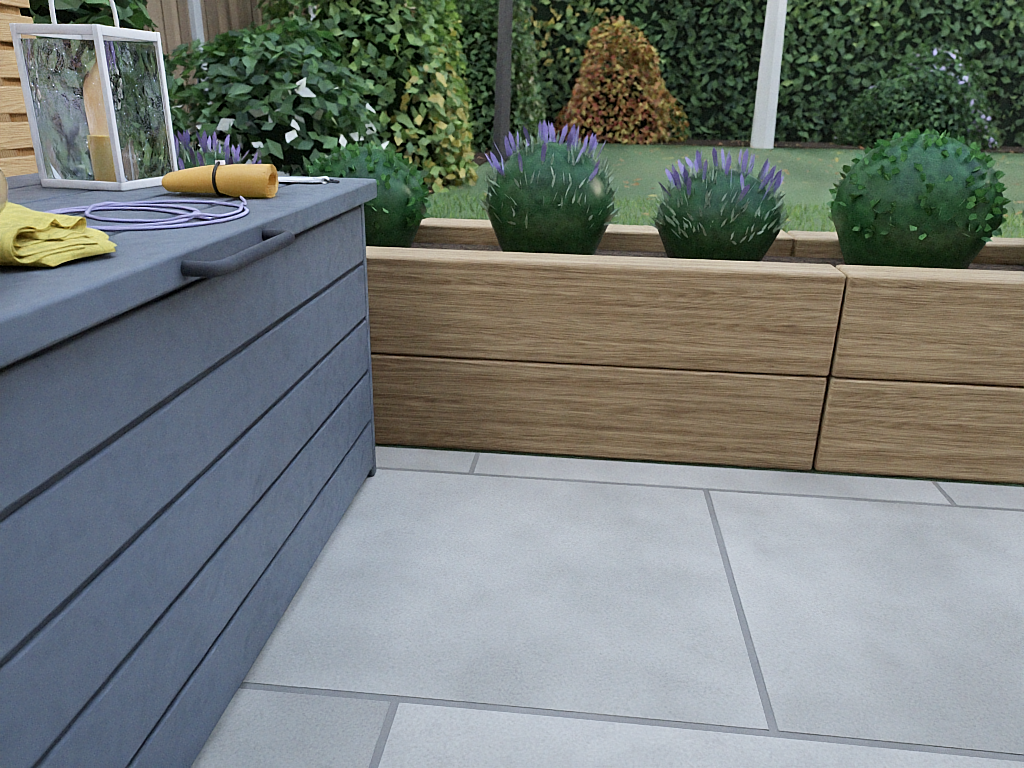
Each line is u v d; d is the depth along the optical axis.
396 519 1.334
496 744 0.878
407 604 1.114
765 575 1.201
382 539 1.274
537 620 1.086
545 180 1.538
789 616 1.107
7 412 0.522
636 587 1.164
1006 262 1.743
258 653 0.968
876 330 1.426
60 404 0.574
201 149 1.762
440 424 1.581
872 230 1.519
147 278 0.642
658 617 1.098
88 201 0.974
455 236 1.846
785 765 0.860
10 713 0.541
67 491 0.587
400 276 1.481
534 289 1.464
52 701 0.584
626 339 1.480
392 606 1.109
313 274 1.088
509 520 1.339
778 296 1.422
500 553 1.242
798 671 1.001
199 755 0.856
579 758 0.862
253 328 0.900
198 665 0.820
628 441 1.553
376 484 1.452
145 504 0.694
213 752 0.860
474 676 0.979
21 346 0.503
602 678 0.980
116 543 0.654
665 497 1.428
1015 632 1.086
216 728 0.892
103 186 1.076
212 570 0.831
